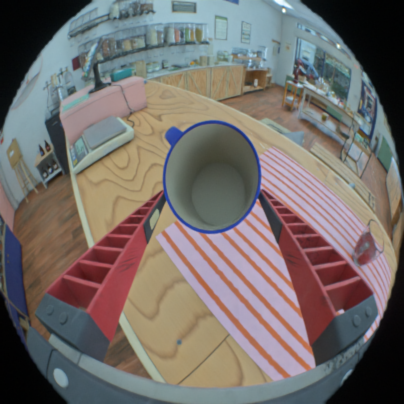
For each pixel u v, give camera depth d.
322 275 0.057
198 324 0.261
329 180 0.481
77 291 0.059
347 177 1.372
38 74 1.014
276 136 0.629
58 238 1.470
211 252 0.340
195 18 2.296
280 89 4.913
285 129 2.823
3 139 0.896
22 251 1.312
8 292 0.601
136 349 0.232
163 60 2.480
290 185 0.456
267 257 0.330
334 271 0.056
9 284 0.698
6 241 0.918
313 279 0.053
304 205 0.411
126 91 0.685
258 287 0.295
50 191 1.916
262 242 0.350
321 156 1.555
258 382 0.195
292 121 3.132
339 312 0.239
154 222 0.113
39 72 1.025
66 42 1.125
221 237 0.360
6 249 0.870
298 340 0.228
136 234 0.087
